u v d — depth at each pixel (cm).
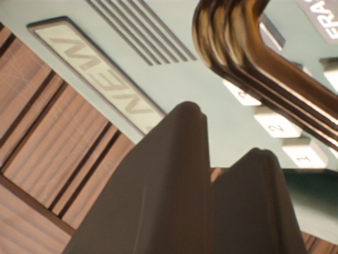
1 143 44.5
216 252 8.1
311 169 32.6
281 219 7.6
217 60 5.0
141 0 25.0
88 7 26.8
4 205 44.5
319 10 21.2
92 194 49.4
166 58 27.7
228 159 32.9
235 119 29.6
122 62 29.2
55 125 46.4
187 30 25.5
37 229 46.3
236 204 8.2
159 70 28.6
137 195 7.3
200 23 5.1
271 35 23.3
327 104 5.1
